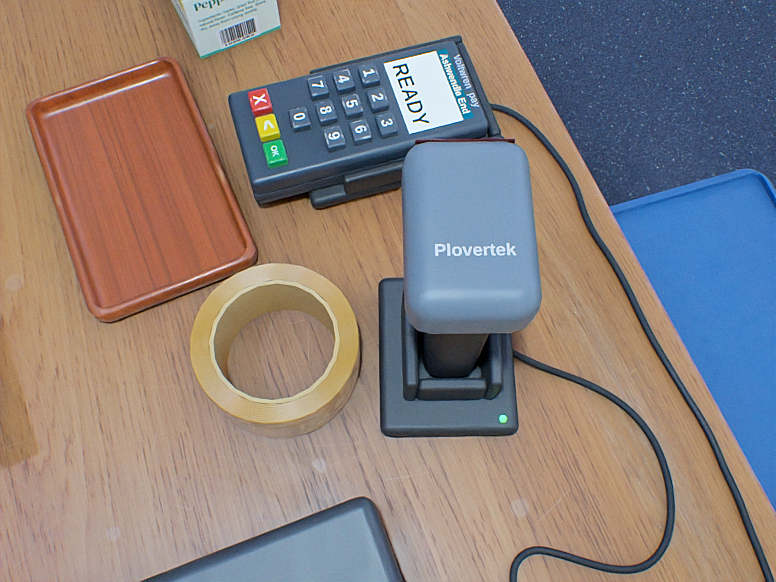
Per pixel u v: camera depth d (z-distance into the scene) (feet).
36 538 1.556
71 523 1.567
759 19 5.862
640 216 4.058
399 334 1.670
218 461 1.617
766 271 3.949
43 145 1.833
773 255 3.983
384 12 2.059
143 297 1.688
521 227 1.209
